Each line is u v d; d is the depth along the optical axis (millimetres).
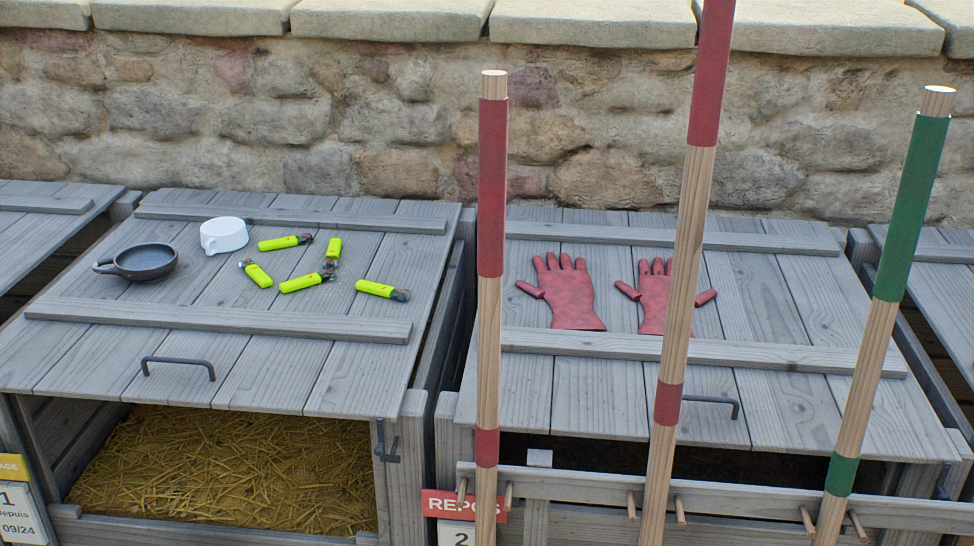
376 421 1312
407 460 1401
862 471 1602
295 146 2112
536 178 2066
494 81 975
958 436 1304
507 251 1800
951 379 2077
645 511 1233
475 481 1284
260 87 2018
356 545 1563
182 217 1919
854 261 1915
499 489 1287
